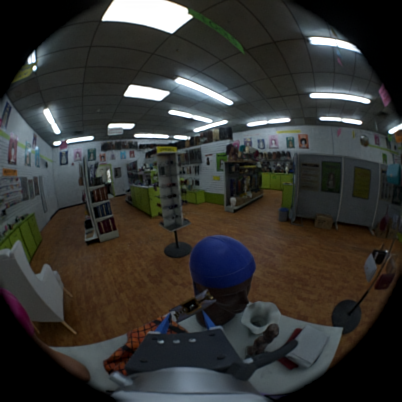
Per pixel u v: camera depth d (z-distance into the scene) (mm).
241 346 235
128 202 5756
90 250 2019
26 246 1027
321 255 1403
